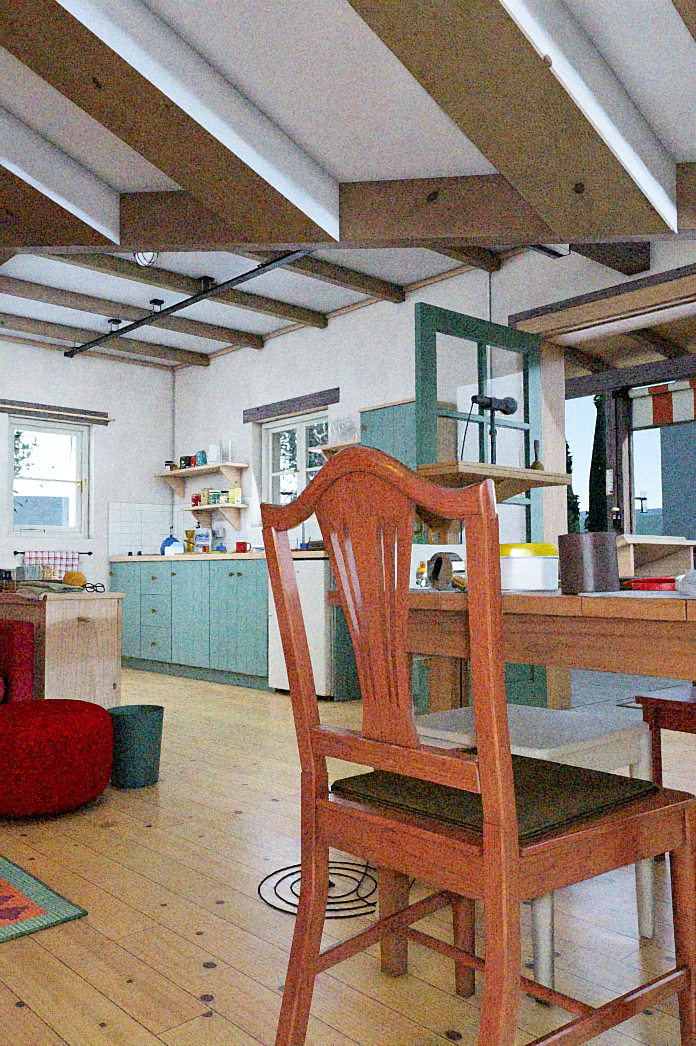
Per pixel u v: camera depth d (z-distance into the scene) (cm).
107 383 702.0
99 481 693.0
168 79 187.2
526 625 143.3
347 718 442.7
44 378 665.6
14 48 185.7
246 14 179.6
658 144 182.2
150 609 644.3
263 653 537.4
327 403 590.0
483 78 160.9
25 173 231.7
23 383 654.1
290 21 178.4
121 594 345.6
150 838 248.9
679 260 404.5
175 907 198.5
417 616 161.8
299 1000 124.4
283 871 220.9
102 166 241.1
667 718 227.5
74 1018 151.0
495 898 102.5
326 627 496.6
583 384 750.4
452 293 508.7
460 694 217.5
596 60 165.9
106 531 695.3
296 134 208.9
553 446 472.7
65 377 677.4
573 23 160.6
